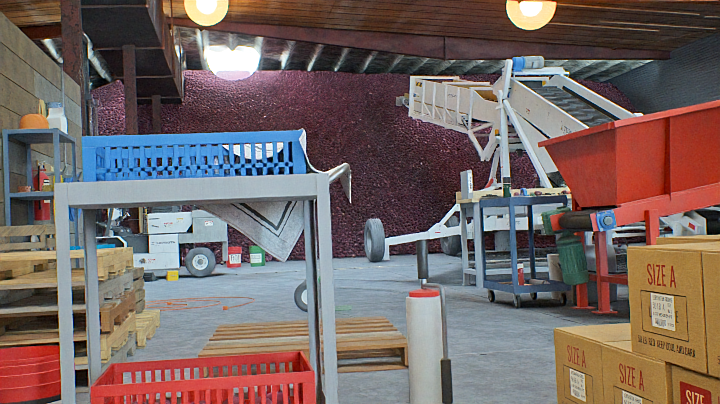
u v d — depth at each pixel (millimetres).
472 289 8457
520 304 6486
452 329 5481
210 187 2319
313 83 25299
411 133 22661
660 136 5264
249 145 2743
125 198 2286
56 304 4226
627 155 5265
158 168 2328
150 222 12703
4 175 6380
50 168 7992
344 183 2598
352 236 18470
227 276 12673
